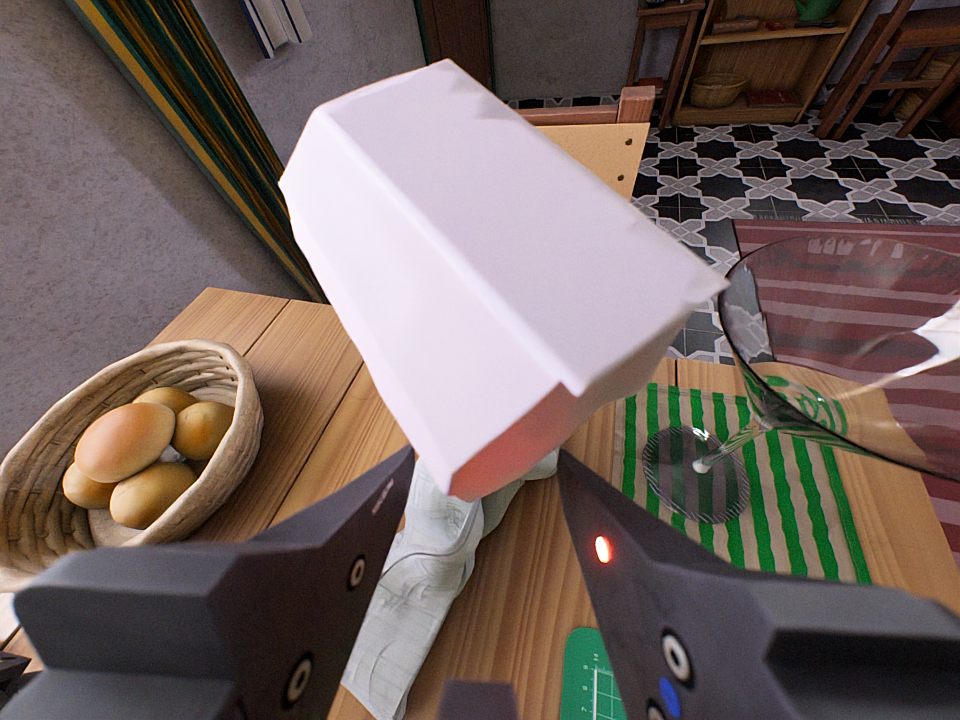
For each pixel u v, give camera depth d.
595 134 0.418
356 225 0.079
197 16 0.611
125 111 0.636
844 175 1.638
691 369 0.328
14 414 0.571
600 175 0.456
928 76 1.700
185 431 0.310
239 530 0.299
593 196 0.071
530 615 0.236
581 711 0.204
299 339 0.429
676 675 0.057
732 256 1.431
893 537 0.233
